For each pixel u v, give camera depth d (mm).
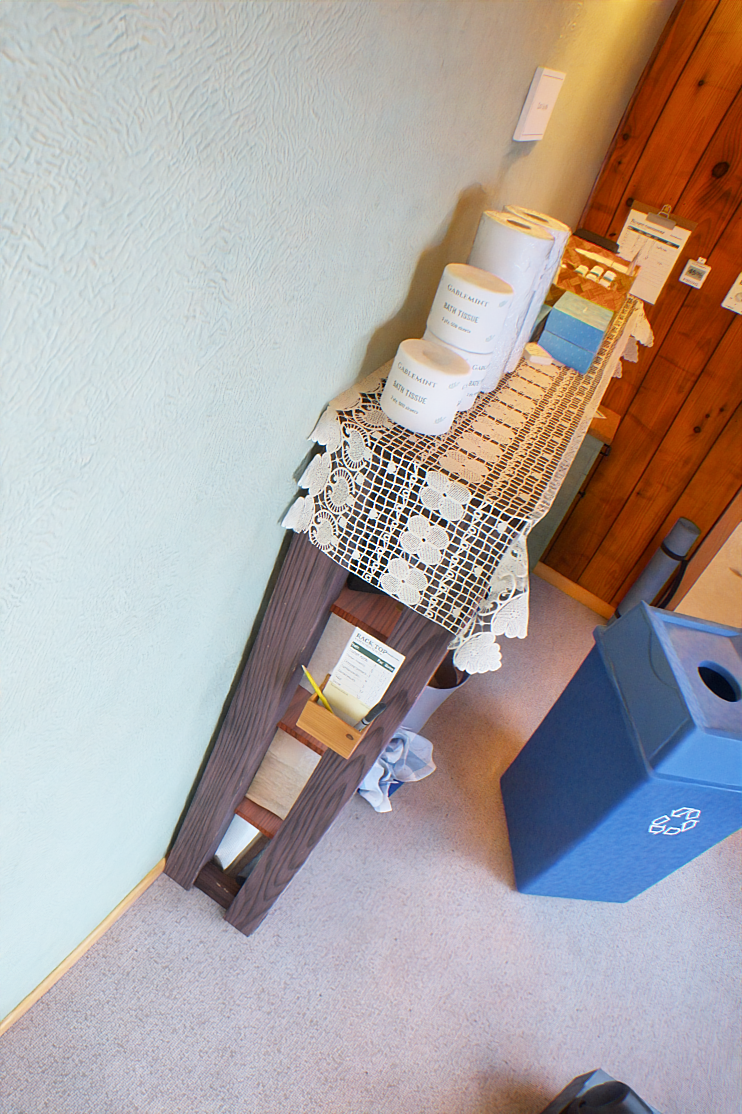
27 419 533
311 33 508
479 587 976
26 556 633
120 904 1892
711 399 2175
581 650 2738
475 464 958
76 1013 1743
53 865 1216
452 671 2301
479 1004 1757
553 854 1830
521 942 1881
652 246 2069
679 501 2434
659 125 1877
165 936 1897
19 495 577
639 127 1916
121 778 1230
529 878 1930
